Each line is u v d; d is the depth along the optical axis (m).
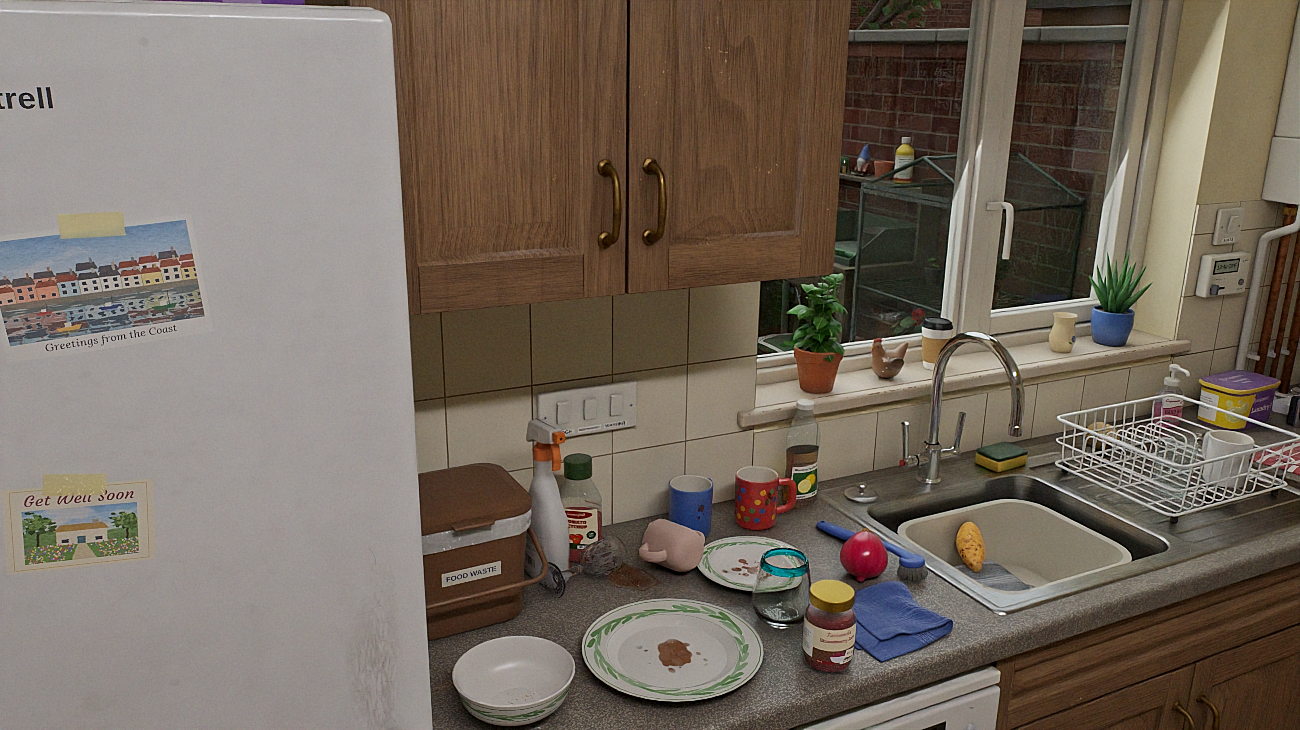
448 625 1.496
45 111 0.759
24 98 0.751
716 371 1.885
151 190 0.804
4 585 0.833
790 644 1.500
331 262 0.881
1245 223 2.463
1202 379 2.423
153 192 0.805
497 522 1.475
